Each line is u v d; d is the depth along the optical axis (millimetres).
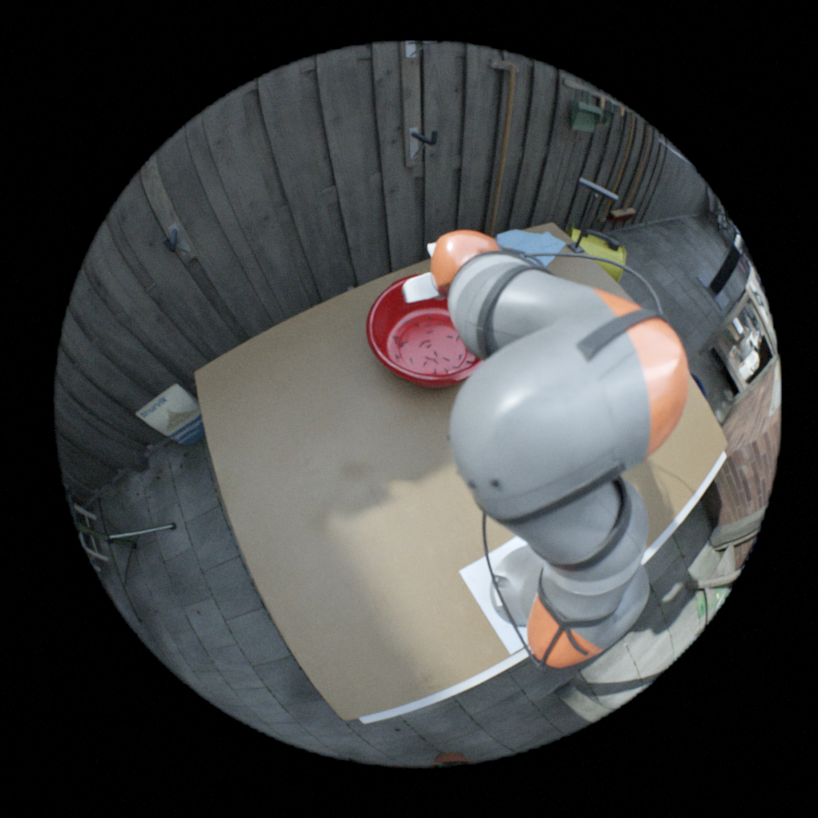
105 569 1253
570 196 1740
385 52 551
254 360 1066
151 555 1391
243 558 1438
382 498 881
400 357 1053
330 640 718
